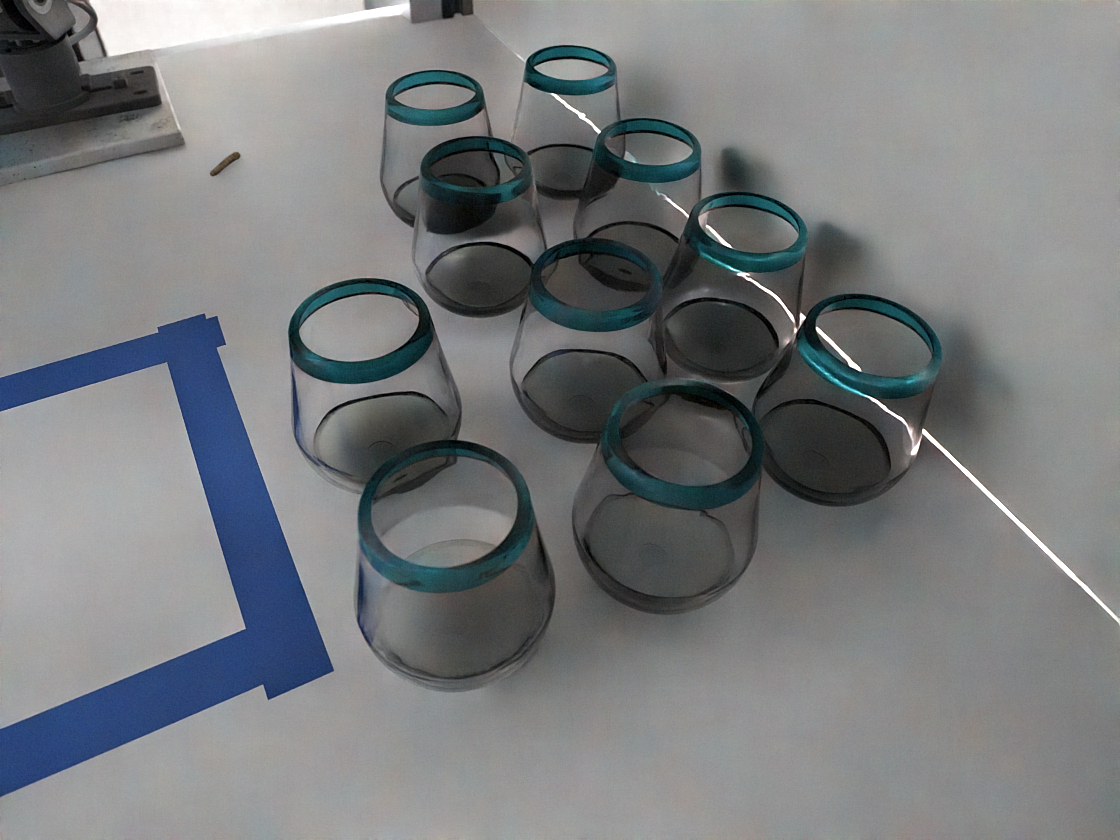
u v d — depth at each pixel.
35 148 0.672
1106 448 0.391
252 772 0.349
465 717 0.370
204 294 0.569
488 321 0.559
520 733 0.366
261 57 0.835
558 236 0.630
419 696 0.376
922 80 0.417
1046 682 0.390
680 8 0.581
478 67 0.832
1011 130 0.381
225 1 1.605
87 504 0.443
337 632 0.397
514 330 0.553
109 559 0.419
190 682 0.376
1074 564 0.430
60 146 0.675
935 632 0.408
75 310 0.553
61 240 0.608
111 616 0.397
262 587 0.412
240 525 0.437
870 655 0.398
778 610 0.414
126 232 0.617
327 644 0.392
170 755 0.353
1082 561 0.425
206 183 0.667
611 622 0.406
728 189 0.604
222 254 0.601
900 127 0.441
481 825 0.339
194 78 0.799
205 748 0.355
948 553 0.441
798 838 0.339
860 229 0.495
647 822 0.342
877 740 0.369
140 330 0.541
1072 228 0.370
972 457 0.473
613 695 0.380
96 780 0.343
